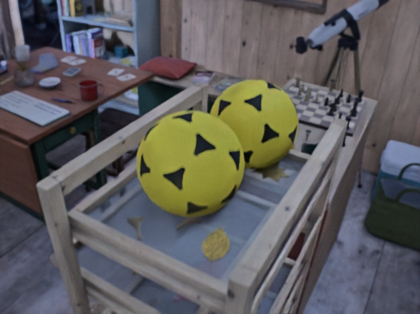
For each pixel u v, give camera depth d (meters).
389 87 2.395
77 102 1.819
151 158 0.668
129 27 2.854
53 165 2.308
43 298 1.749
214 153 0.658
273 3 2.498
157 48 3.107
